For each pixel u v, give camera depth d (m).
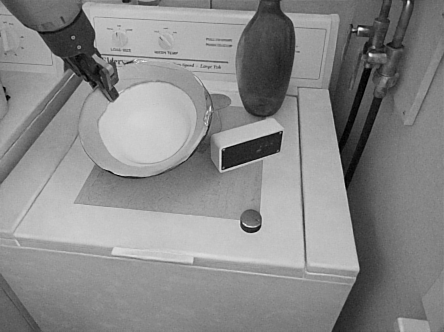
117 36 1.010
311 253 0.627
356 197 0.922
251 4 1.140
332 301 0.678
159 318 0.814
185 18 0.993
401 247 0.629
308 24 0.964
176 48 1.027
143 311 0.801
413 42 0.613
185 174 0.765
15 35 1.038
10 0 0.474
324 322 0.734
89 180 0.751
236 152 0.753
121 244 0.639
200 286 0.701
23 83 1.037
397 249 0.645
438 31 0.528
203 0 1.150
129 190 0.731
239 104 0.963
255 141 0.757
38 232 0.657
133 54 1.048
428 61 0.551
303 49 0.990
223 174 0.766
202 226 0.668
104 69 0.586
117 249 0.633
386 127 0.752
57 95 1.049
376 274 0.736
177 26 1.004
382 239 0.720
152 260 0.625
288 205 0.706
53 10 0.496
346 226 0.670
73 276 0.737
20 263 0.729
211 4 1.067
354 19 1.104
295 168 0.783
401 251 0.627
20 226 0.667
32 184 0.745
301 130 0.883
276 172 0.774
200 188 0.736
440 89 0.540
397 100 0.661
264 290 0.682
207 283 0.691
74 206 0.702
